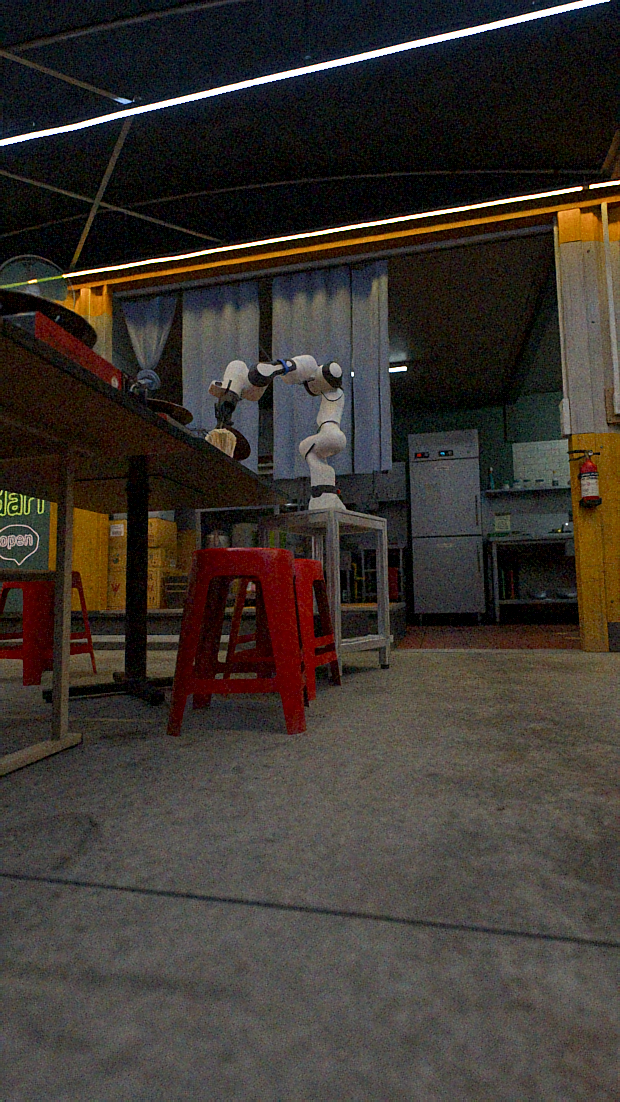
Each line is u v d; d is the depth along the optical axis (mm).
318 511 2148
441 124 2841
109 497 2100
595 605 2908
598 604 2905
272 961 490
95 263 3836
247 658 1774
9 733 1350
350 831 756
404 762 1061
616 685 1871
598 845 701
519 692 1774
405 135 2958
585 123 2762
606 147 2898
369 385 3461
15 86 2831
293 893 601
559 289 3130
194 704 1599
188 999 446
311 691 1710
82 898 599
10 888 623
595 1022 414
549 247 3462
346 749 1157
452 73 2561
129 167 3351
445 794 888
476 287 3901
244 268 3625
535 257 3563
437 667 2406
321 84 2692
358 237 3394
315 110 2840
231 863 671
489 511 6031
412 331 4539
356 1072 375
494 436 6092
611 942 511
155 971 480
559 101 2665
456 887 607
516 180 3203
